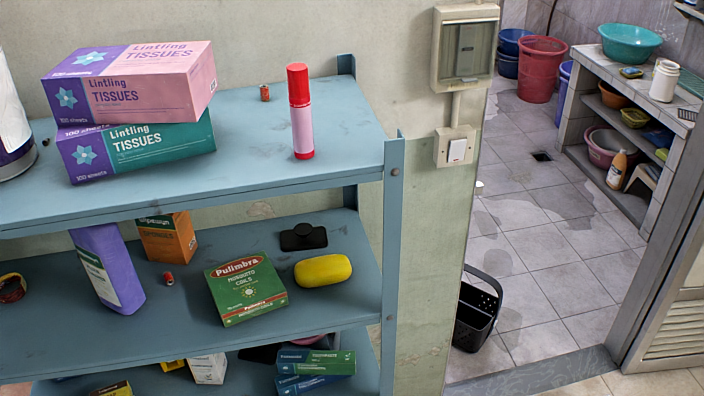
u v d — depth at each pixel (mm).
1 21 798
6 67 693
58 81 667
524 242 2698
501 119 3754
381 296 969
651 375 2012
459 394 1997
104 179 730
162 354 876
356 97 912
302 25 937
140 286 943
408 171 1193
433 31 990
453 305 1528
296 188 732
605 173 3106
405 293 1445
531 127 3656
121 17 851
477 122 1154
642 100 2486
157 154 748
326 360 1130
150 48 731
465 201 1289
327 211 1174
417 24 985
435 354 1662
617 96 2876
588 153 3238
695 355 1960
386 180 756
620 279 2458
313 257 1057
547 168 3240
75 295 979
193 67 678
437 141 1135
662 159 2519
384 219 800
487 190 3068
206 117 746
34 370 835
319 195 1177
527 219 2846
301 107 703
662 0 2784
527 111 3850
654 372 2022
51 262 1055
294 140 741
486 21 961
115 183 721
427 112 1110
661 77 2352
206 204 714
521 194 3029
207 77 735
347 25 956
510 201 2979
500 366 2098
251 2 890
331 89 941
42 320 927
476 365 2108
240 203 1141
